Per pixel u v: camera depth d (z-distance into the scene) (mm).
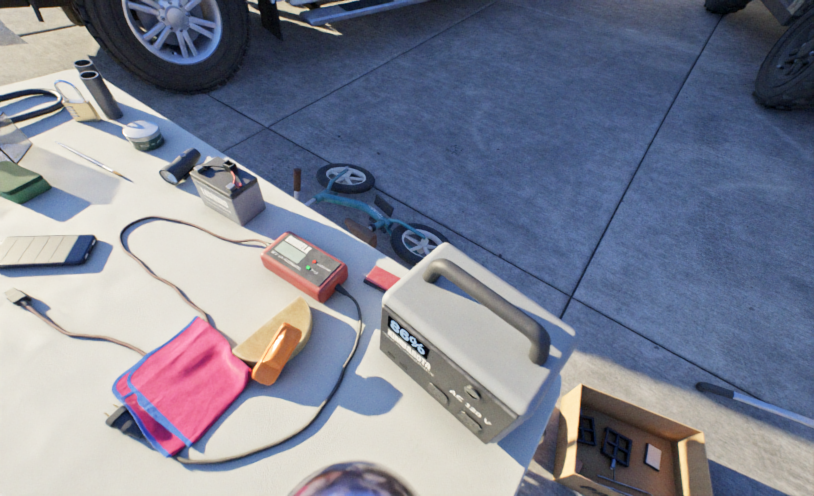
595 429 1258
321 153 2105
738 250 1837
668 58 3201
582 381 1367
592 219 1912
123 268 672
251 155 2052
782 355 1494
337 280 648
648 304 1602
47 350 573
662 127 2520
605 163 2222
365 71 2747
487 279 506
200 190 741
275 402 545
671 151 2341
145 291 646
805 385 1424
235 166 721
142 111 975
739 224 1955
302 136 2192
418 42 3121
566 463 1104
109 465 486
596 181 2109
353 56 2879
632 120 2548
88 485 473
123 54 2021
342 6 2600
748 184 2170
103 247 698
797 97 2480
